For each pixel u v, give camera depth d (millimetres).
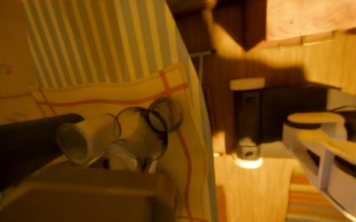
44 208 80
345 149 400
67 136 204
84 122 200
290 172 1065
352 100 713
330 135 650
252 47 724
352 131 601
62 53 235
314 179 500
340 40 785
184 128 219
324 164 460
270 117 830
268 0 469
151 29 189
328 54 815
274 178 1110
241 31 885
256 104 788
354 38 769
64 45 229
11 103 310
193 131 216
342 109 717
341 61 810
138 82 215
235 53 928
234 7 859
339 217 1068
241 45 907
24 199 83
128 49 205
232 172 1184
